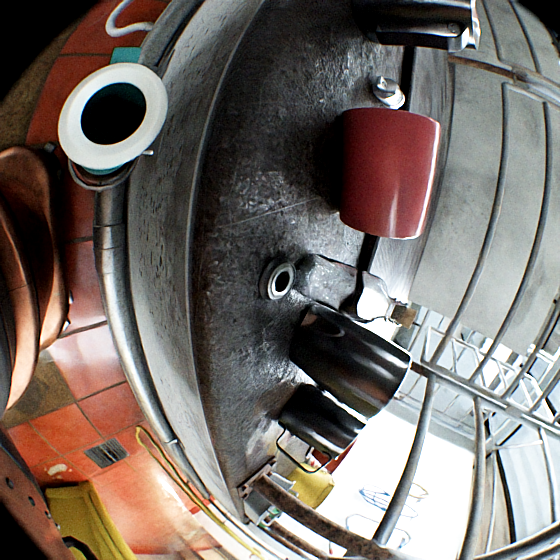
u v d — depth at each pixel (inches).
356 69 4.20
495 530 18.76
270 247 5.42
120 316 10.79
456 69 25.69
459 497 36.42
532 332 36.95
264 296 5.87
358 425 10.37
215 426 7.05
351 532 9.67
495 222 21.60
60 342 15.10
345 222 6.57
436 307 55.15
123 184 8.04
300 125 4.14
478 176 38.20
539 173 25.23
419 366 34.14
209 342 5.26
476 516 8.54
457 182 42.57
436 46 2.07
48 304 8.09
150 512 36.31
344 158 5.35
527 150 25.04
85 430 18.98
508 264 39.41
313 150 4.96
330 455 9.76
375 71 4.90
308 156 4.94
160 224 5.38
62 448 13.13
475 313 48.14
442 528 27.28
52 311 9.29
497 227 39.13
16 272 2.97
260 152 3.76
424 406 25.22
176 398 9.71
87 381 19.87
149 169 5.66
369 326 19.21
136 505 30.45
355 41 3.26
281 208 5.11
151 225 6.06
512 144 27.58
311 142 4.74
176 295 5.37
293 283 6.47
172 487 45.14
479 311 47.29
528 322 37.63
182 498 51.99
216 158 3.38
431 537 25.36
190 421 9.34
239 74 2.50
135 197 7.72
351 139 4.65
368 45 3.71
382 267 14.03
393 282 21.34
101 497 19.11
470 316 49.22
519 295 21.34
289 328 8.09
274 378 8.81
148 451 31.94
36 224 4.85
